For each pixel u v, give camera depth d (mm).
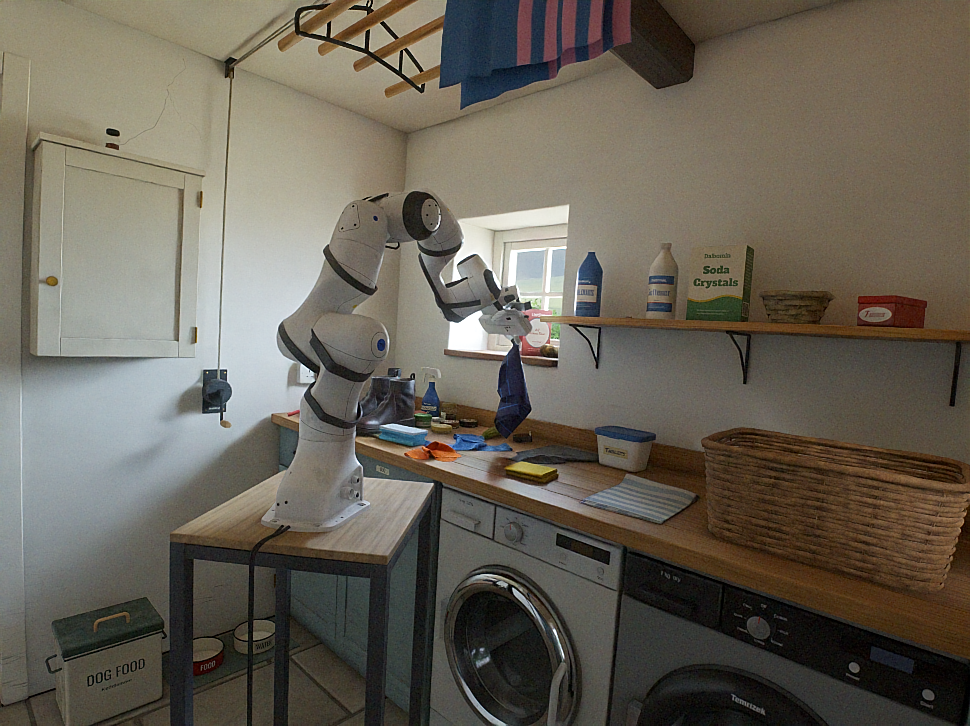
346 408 1035
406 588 1676
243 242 2073
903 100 1284
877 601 834
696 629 1077
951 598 855
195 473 2018
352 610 1885
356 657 1859
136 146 1775
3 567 1597
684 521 1182
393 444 1780
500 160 2191
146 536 1909
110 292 1625
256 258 2117
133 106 1756
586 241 1915
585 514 1190
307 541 891
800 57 1440
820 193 1414
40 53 1559
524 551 1377
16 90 1518
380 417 1931
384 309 2596
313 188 2267
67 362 1691
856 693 886
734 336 1571
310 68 1973
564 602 1298
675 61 1560
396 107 2291
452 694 1570
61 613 1731
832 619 918
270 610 2294
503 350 2530
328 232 2338
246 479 2168
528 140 2092
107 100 1700
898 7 1284
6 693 1620
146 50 1765
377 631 866
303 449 1026
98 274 1597
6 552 1600
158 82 1802
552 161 2014
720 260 1454
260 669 1934
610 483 1466
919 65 1260
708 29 1560
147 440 1886
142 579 1909
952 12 1212
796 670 950
